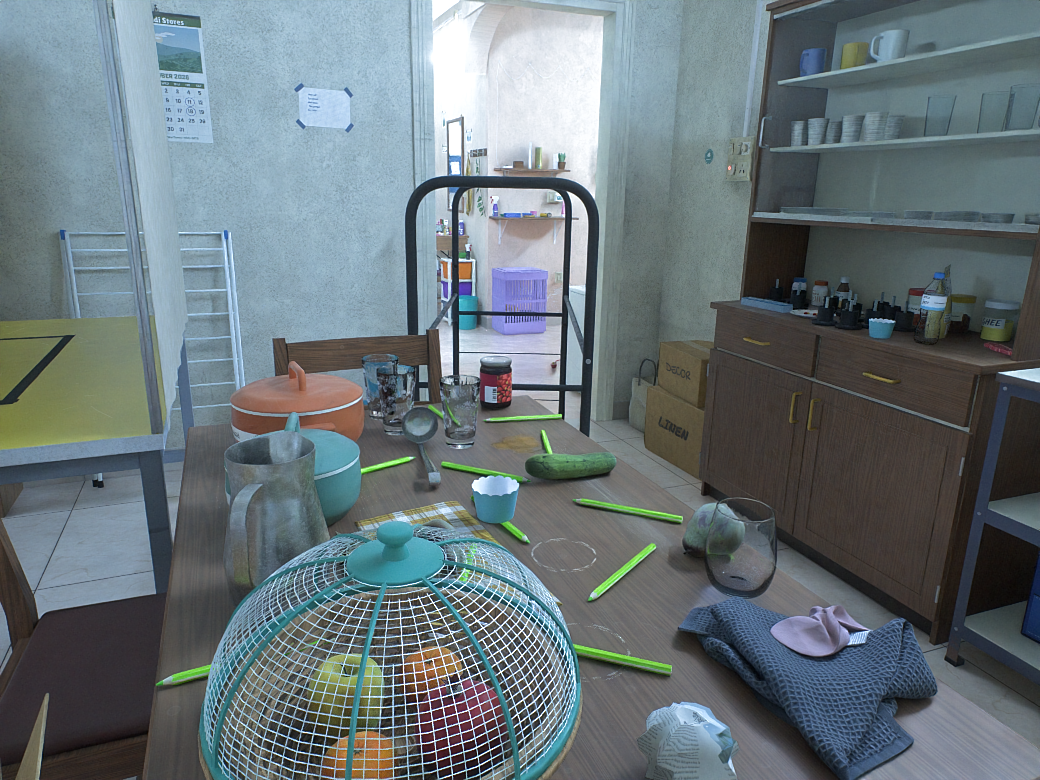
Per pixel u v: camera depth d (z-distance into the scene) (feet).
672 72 11.871
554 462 4.002
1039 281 6.013
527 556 3.233
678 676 2.460
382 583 1.832
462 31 21.164
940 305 6.637
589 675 2.455
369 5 9.934
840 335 7.328
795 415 8.068
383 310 11.081
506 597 2.436
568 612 2.814
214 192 9.806
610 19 11.435
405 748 2.110
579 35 20.156
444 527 2.958
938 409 6.445
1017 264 7.055
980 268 7.392
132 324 8.268
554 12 19.735
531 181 5.985
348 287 10.794
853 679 2.303
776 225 9.232
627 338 12.865
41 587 7.484
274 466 2.595
